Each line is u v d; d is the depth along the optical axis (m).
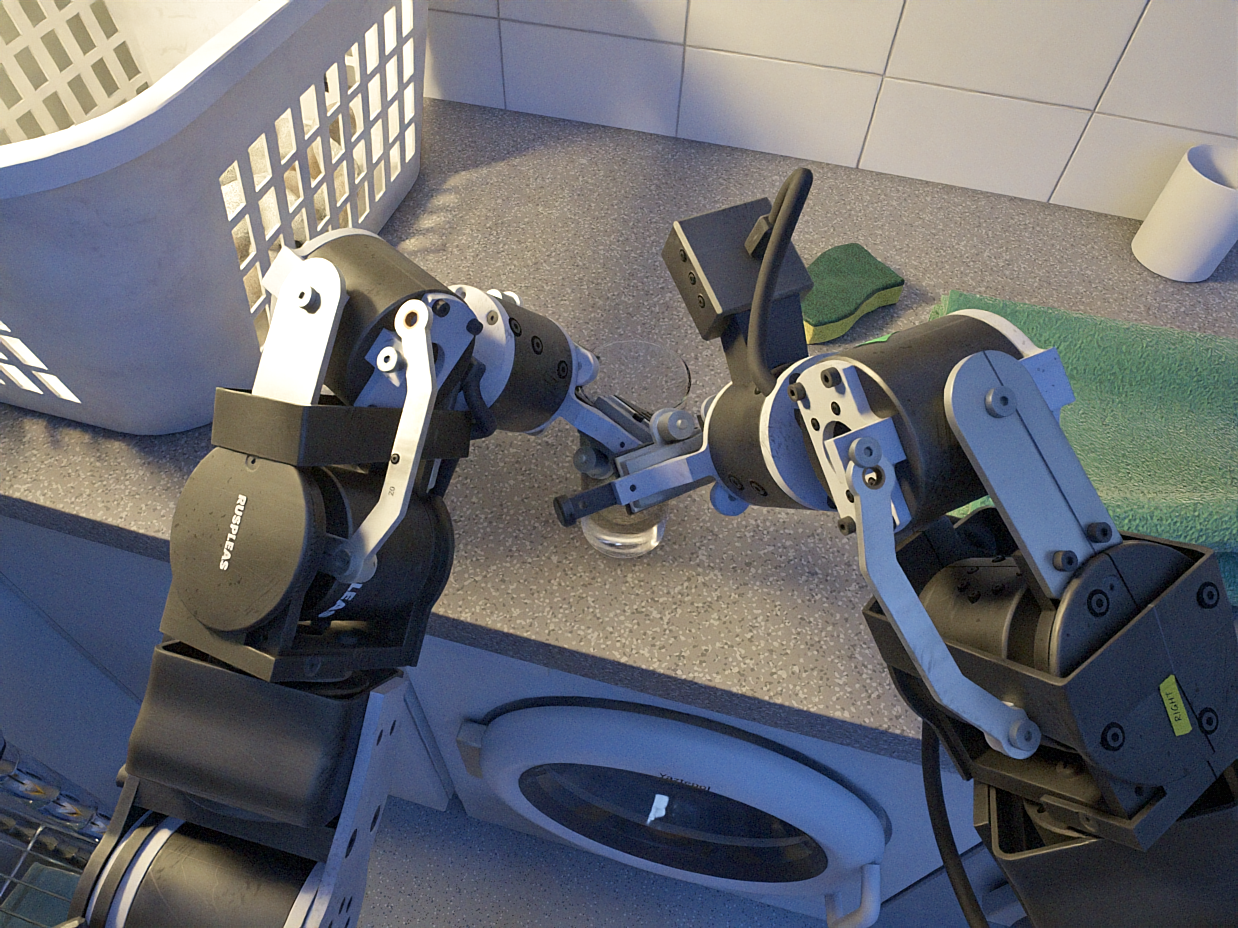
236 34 0.447
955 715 0.260
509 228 0.782
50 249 0.433
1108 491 0.534
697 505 0.585
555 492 0.590
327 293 0.263
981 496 0.235
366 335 0.265
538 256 0.756
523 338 0.331
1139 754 0.204
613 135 0.890
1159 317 0.726
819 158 0.867
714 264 0.296
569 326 0.698
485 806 1.193
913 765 0.683
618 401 0.379
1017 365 0.212
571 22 0.825
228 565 0.256
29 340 0.514
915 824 0.789
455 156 0.858
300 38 0.528
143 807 0.275
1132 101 0.738
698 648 0.517
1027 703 0.211
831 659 0.514
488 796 1.142
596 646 0.516
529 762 0.801
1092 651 0.203
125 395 0.560
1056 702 0.199
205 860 0.270
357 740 0.273
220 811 0.260
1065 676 0.200
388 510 0.251
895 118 0.812
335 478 0.274
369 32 0.804
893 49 0.763
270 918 0.260
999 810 0.260
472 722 0.888
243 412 0.260
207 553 0.261
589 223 0.790
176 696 0.261
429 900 1.221
